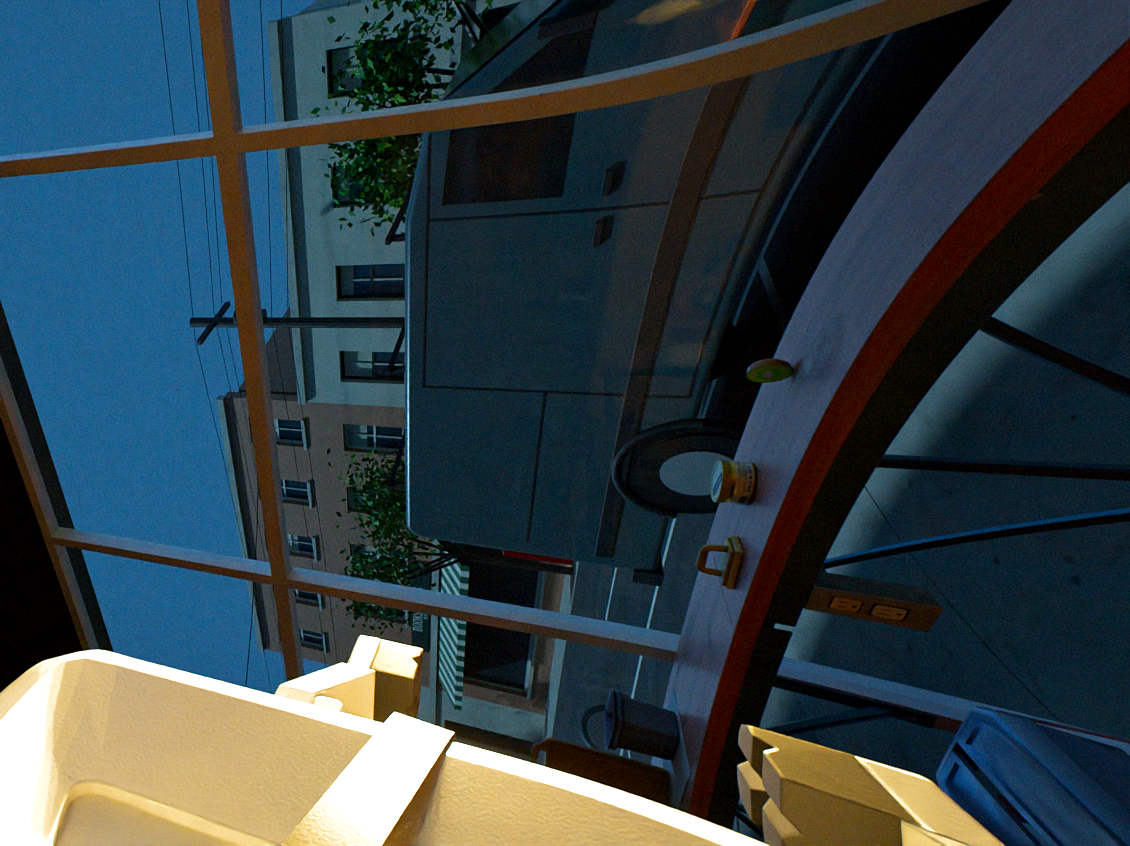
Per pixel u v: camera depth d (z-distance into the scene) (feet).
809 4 14.295
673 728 7.495
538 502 21.404
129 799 0.403
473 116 5.771
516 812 0.379
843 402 4.888
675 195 15.990
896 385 4.905
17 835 0.368
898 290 4.542
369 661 0.567
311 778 0.406
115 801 0.407
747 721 6.666
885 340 4.664
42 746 0.437
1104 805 5.864
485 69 16.202
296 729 0.445
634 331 17.769
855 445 5.144
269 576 9.744
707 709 6.656
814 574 5.713
